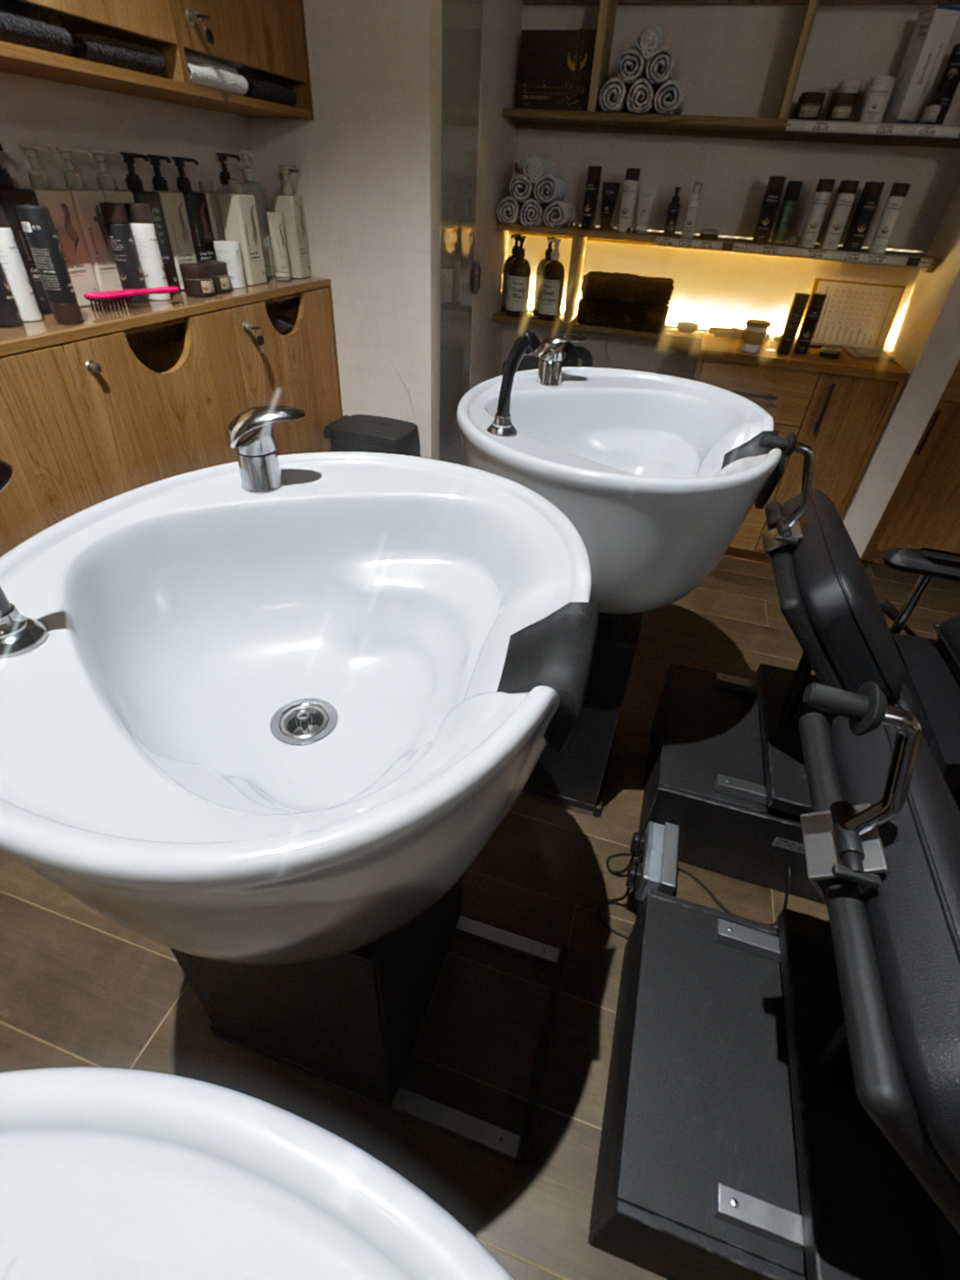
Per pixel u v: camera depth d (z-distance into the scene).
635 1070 0.887
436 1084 1.055
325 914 0.429
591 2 2.047
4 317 1.159
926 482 2.427
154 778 0.407
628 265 2.462
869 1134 0.788
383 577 0.827
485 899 1.333
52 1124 0.249
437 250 1.890
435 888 0.520
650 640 2.148
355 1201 0.232
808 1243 0.715
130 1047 1.074
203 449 1.601
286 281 1.886
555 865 1.410
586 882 1.380
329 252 1.934
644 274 2.463
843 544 1.062
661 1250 0.800
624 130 2.210
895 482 2.257
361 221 1.854
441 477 0.838
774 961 1.026
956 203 2.010
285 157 1.817
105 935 1.227
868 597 0.973
